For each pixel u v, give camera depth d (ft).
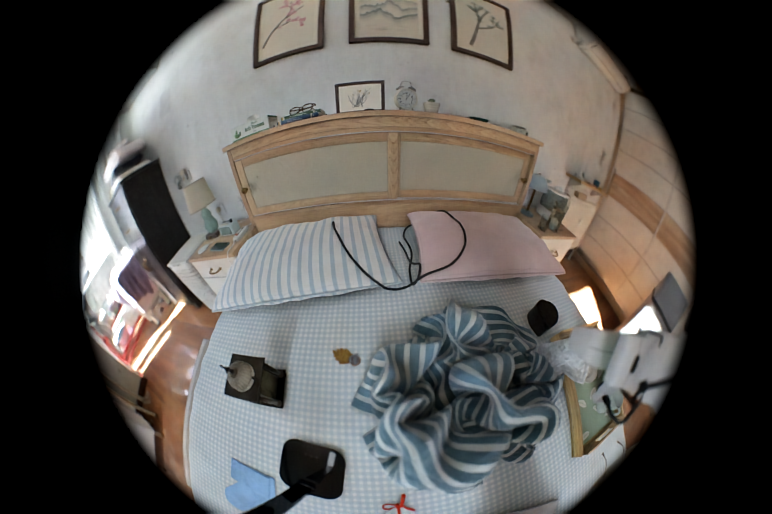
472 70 1.591
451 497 0.406
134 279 1.513
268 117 1.612
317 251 1.637
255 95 1.541
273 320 1.495
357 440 0.801
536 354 0.889
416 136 2.044
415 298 1.726
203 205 2.070
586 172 2.615
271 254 1.616
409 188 2.601
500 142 1.991
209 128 1.592
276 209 2.503
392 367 0.934
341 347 1.346
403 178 2.482
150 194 1.363
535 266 1.638
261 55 1.002
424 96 2.011
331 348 1.332
